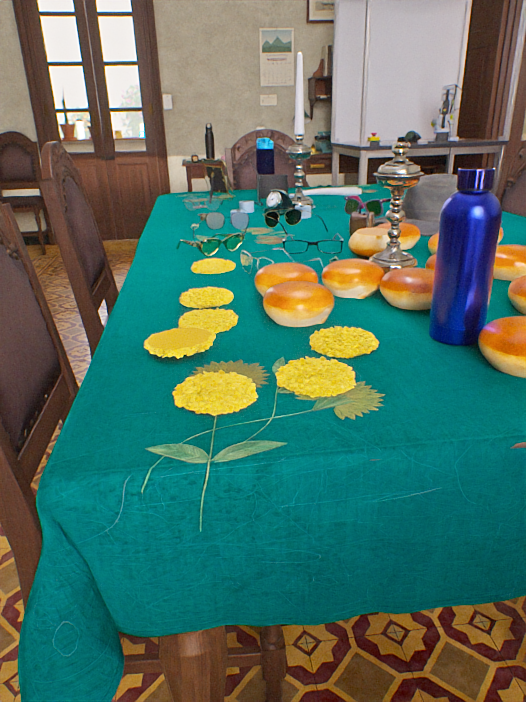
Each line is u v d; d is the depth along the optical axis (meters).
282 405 0.589
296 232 1.493
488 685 1.074
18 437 0.824
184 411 0.583
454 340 0.724
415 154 3.626
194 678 0.678
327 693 1.065
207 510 0.498
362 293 0.922
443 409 0.572
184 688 0.690
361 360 0.694
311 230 1.514
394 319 0.831
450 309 0.711
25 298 0.942
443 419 0.553
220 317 0.819
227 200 2.132
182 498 0.489
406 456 0.505
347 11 3.970
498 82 4.135
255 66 4.787
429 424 0.544
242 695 1.065
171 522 0.495
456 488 0.520
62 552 0.490
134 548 0.501
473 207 0.658
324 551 0.530
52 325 1.080
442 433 0.527
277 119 4.974
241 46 4.716
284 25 4.694
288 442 0.520
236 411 0.580
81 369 2.495
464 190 0.668
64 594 0.497
